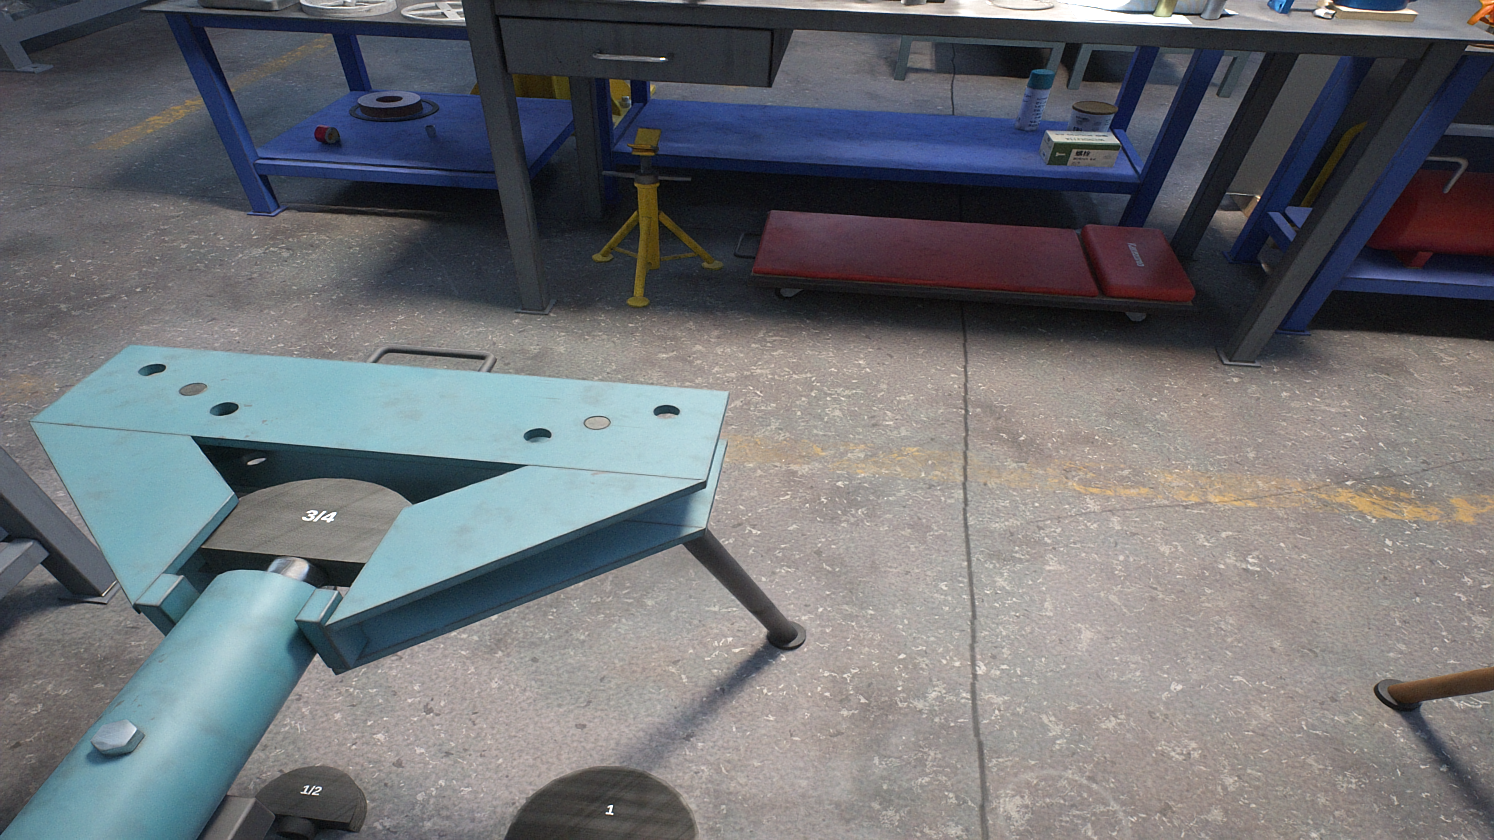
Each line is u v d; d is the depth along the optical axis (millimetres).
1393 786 1129
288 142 2423
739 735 1166
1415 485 1608
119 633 1276
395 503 660
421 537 612
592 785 1060
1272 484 1602
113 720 490
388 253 2254
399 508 656
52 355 1847
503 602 649
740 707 1201
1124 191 2349
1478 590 1404
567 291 2116
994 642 1299
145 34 3879
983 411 1762
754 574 1397
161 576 573
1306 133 2042
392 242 2304
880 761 1141
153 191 2531
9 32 3345
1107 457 1654
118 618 1297
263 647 543
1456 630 1338
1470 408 1808
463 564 593
